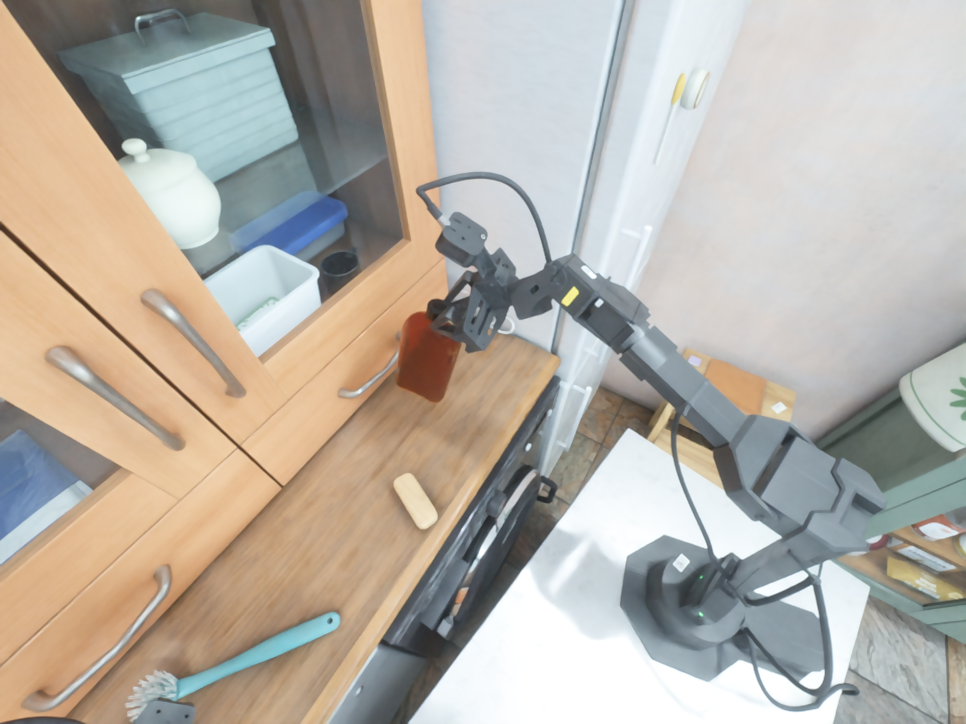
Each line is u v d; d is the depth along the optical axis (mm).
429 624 710
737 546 764
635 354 415
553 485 1121
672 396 415
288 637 563
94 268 350
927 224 919
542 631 684
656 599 664
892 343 1126
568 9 463
